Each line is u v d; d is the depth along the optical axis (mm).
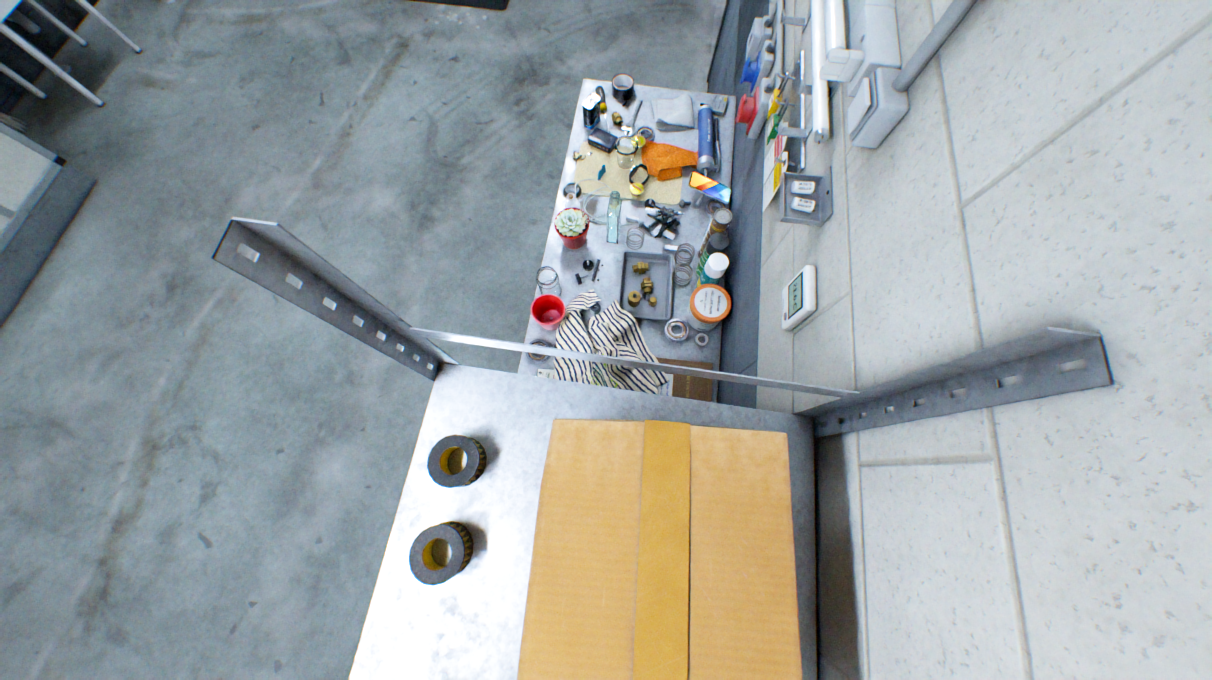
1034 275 338
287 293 362
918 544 419
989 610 336
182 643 1815
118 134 2716
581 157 1617
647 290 1401
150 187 2583
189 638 1821
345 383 2190
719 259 1255
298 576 1900
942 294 435
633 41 3010
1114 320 278
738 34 1922
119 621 1841
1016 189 366
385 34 3022
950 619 370
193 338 2267
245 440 2094
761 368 961
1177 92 262
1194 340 238
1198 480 228
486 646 557
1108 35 307
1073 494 288
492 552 593
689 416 657
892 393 474
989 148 401
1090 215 302
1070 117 327
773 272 972
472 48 2981
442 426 650
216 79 2874
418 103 2813
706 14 3105
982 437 364
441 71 2908
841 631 524
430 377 659
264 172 2624
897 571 443
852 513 536
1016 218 362
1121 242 280
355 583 1892
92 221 2502
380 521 1976
